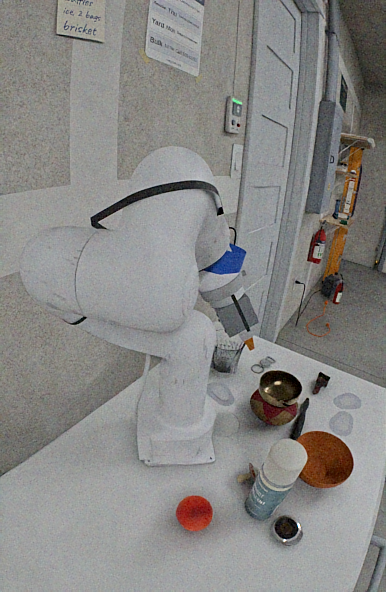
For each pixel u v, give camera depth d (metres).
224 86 0.778
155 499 0.427
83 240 0.225
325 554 0.332
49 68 0.379
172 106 0.647
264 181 1.475
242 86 0.855
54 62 0.379
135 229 0.210
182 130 0.709
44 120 0.419
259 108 0.958
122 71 0.495
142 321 0.218
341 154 2.753
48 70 0.379
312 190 1.900
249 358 0.784
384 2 1.215
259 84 0.901
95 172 0.550
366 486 0.435
